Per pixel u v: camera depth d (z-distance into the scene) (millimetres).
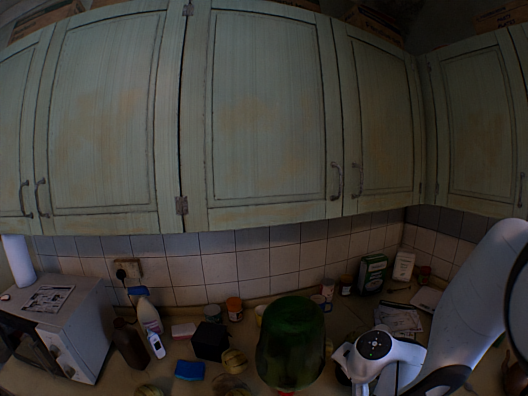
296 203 530
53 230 352
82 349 336
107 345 480
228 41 426
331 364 516
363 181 536
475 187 465
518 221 91
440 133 594
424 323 586
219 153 462
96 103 358
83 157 367
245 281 865
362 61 538
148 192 428
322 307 767
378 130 583
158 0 347
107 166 390
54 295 396
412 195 672
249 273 865
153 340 506
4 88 220
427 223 939
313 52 490
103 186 392
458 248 720
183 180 446
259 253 864
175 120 422
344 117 539
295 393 416
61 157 345
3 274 457
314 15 472
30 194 317
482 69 340
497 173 372
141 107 396
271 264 888
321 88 514
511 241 86
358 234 1009
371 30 587
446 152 579
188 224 461
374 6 854
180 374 450
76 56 310
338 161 550
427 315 626
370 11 577
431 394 112
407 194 661
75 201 371
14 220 297
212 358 546
